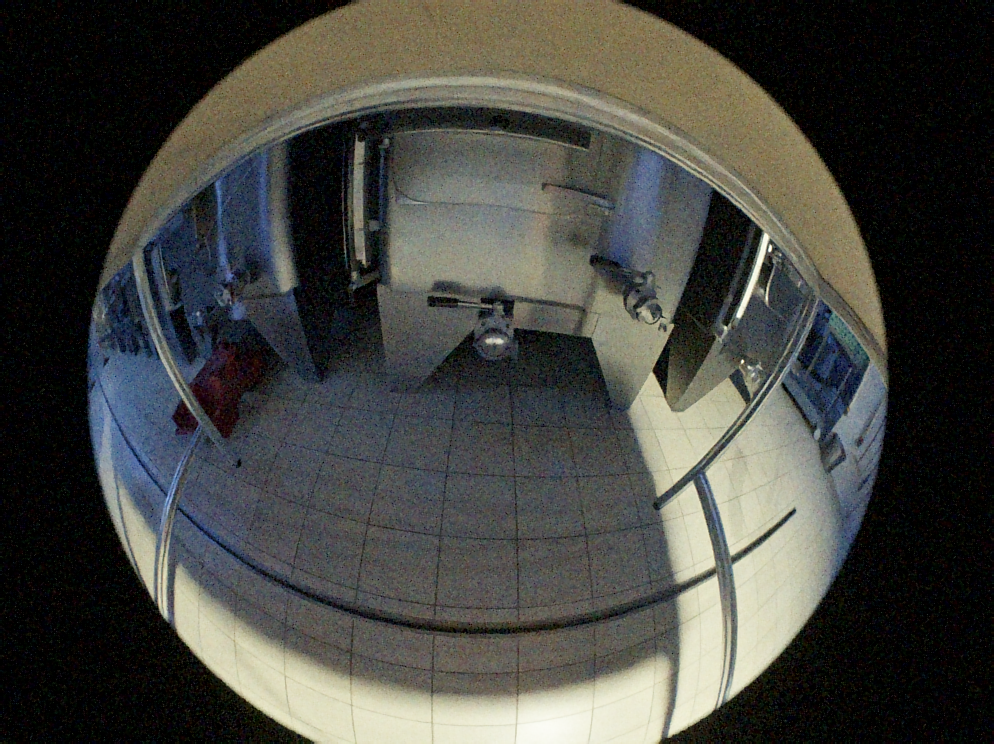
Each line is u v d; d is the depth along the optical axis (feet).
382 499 1.977
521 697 0.782
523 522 1.974
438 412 2.754
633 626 1.191
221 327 3.569
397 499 2.002
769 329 2.014
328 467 2.090
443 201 1.419
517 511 2.046
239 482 1.675
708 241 2.140
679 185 1.285
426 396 2.898
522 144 1.136
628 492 2.205
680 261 1.743
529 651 1.128
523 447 2.540
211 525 1.194
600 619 1.347
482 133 1.050
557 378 3.344
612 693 0.677
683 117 0.236
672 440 2.717
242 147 0.274
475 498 2.105
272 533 1.459
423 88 0.312
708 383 2.740
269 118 0.243
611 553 1.751
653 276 1.654
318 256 2.276
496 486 2.209
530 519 1.997
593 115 0.352
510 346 1.978
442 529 1.866
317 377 2.767
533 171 1.260
